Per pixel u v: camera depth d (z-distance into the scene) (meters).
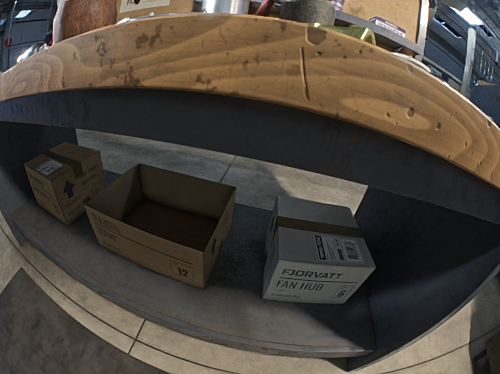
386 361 0.523
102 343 0.462
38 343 0.302
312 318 0.549
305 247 0.535
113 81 0.113
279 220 0.620
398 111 0.096
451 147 0.096
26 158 0.632
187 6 0.599
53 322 0.422
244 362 0.553
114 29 0.093
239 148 0.158
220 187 0.795
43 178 0.541
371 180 0.152
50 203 0.617
